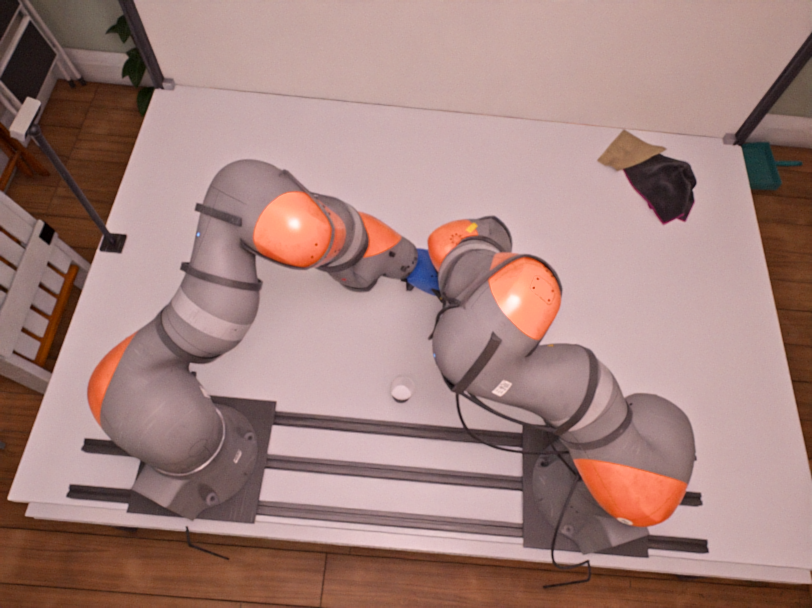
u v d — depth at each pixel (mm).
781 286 2612
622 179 1911
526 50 1764
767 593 2065
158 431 1025
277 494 1434
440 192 1850
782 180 2875
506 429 1534
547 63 1799
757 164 2905
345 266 1221
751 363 1653
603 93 1883
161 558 2009
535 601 2014
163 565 2000
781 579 1415
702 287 1752
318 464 1445
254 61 1874
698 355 1655
